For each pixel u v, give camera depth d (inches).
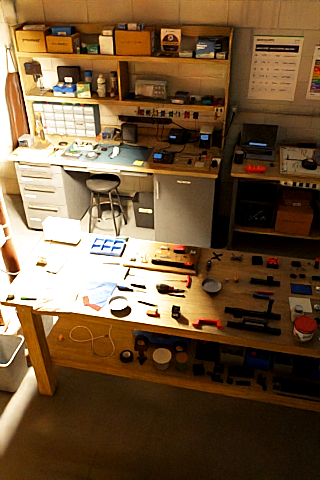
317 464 97.16
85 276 97.72
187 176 144.18
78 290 93.58
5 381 110.43
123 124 158.77
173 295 92.02
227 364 105.40
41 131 158.45
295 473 95.61
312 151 151.28
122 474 95.95
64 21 151.04
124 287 93.43
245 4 136.15
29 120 164.09
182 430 104.22
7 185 197.89
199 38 138.14
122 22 147.10
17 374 112.20
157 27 144.53
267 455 98.98
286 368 101.55
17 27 148.36
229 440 102.01
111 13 146.22
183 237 158.87
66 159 150.16
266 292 91.83
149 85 149.03
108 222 179.57
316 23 134.93
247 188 172.48
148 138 164.68
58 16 150.52
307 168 139.35
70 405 110.16
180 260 100.85
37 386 114.93
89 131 165.12
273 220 154.48
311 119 152.01
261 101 152.06
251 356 107.08
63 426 105.49
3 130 181.68
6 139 183.89
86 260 102.08
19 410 109.20
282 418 106.42
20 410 109.20
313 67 142.15
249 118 156.37
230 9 137.85
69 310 88.79
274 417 106.67
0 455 99.83
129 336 113.14
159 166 144.10
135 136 159.43
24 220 181.72
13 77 164.94
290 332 83.29
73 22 150.58
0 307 128.56
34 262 102.15
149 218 172.03
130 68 155.41
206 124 161.12
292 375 102.54
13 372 109.58
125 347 110.16
